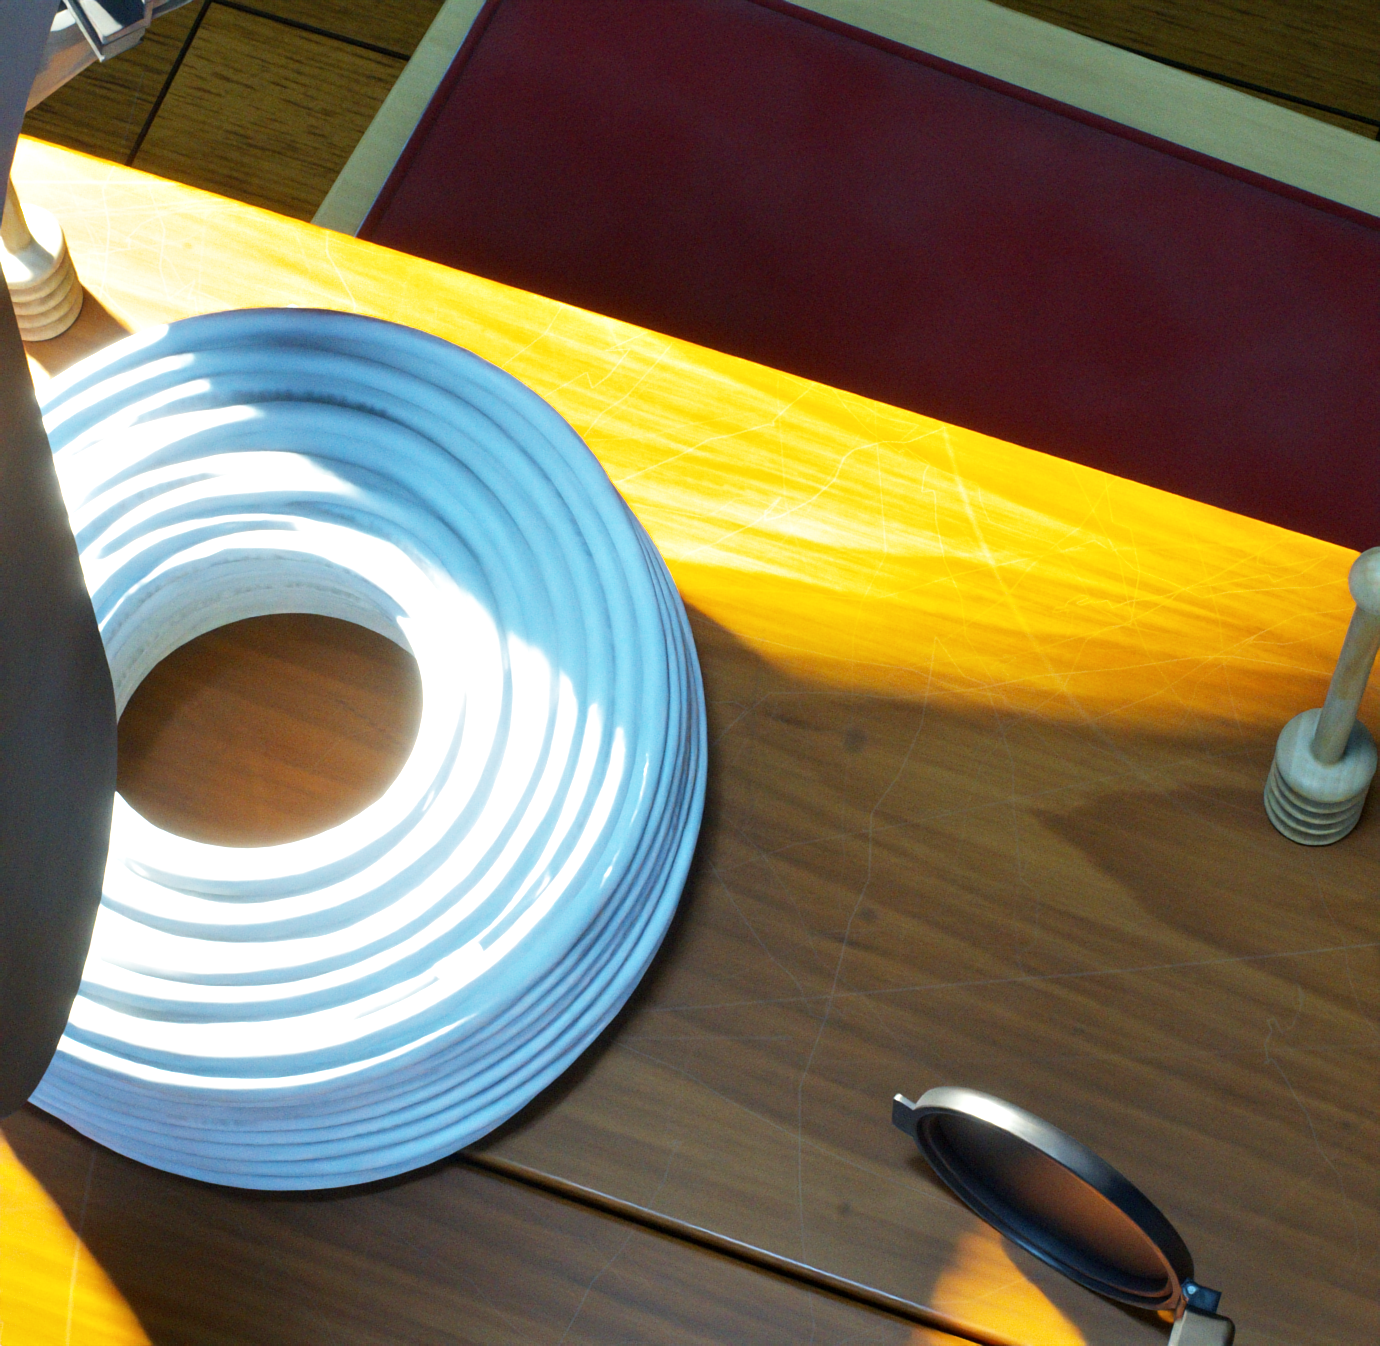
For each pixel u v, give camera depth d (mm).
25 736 473
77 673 492
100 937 737
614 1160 776
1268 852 800
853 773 810
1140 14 1777
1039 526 833
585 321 857
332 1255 769
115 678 782
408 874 742
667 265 1182
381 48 1779
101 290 863
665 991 791
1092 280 1176
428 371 788
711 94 1208
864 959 793
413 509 774
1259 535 831
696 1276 766
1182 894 797
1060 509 835
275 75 1773
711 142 1200
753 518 835
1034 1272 764
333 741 816
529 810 747
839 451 842
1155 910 796
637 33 1219
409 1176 775
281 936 739
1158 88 1224
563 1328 762
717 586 829
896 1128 777
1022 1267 765
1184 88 1224
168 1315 765
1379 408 1157
